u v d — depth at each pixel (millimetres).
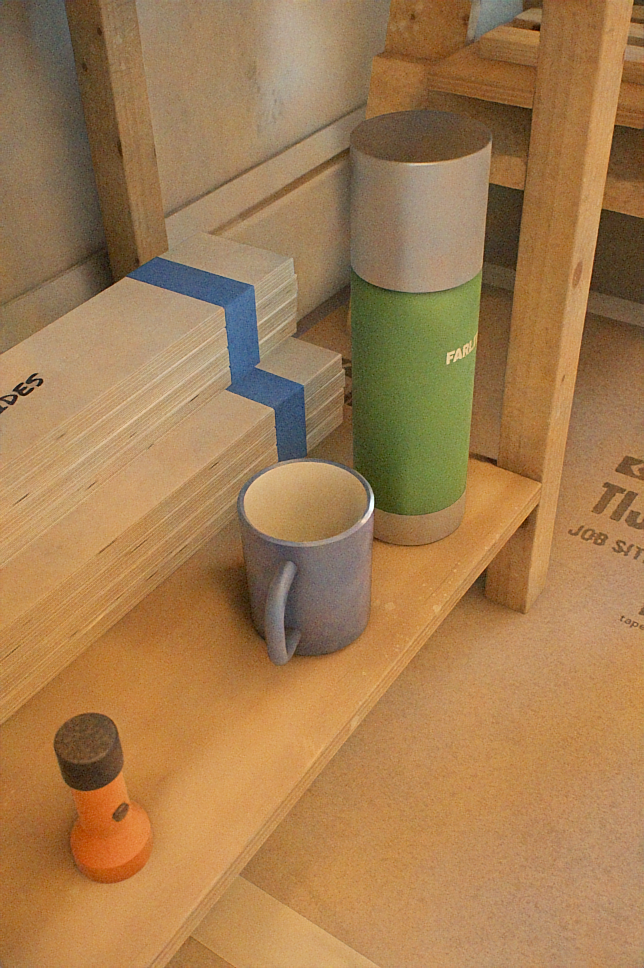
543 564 847
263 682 627
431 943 645
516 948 641
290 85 1089
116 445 668
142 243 891
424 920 656
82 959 500
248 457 730
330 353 792
